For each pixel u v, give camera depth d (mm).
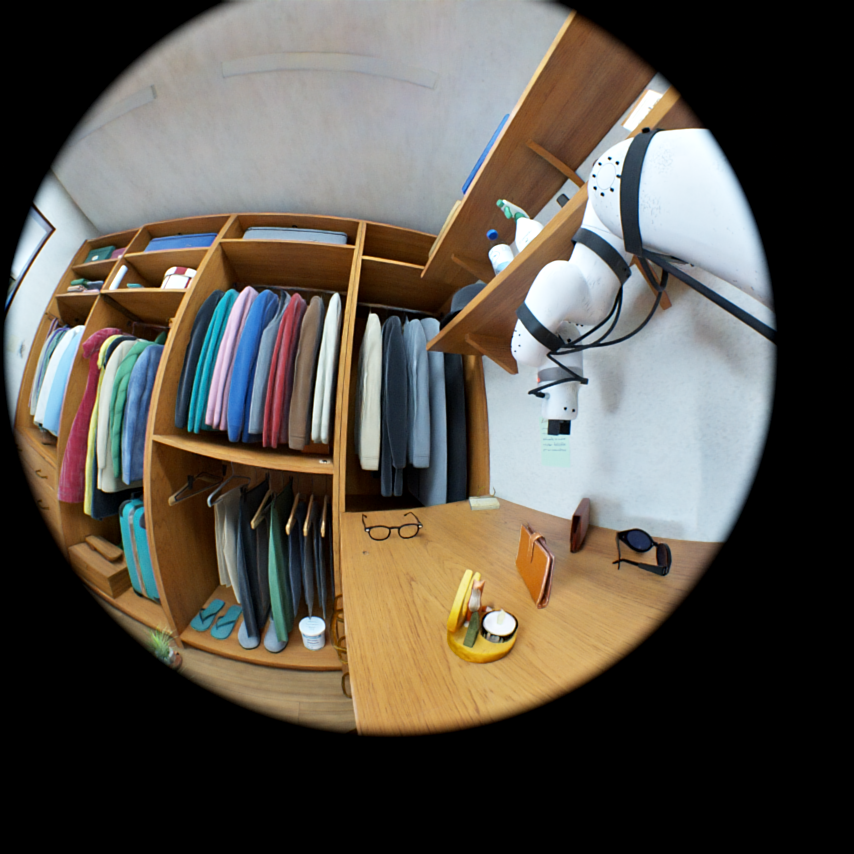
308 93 438
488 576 216
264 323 772
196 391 585
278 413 640
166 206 732
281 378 679
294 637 346
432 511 547
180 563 347
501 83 363
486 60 288
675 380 173
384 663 74
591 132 223
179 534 417
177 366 593
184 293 644
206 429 594
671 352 185
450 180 860
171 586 239
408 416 822
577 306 195
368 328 855
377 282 1050
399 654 87
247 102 403
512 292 420
